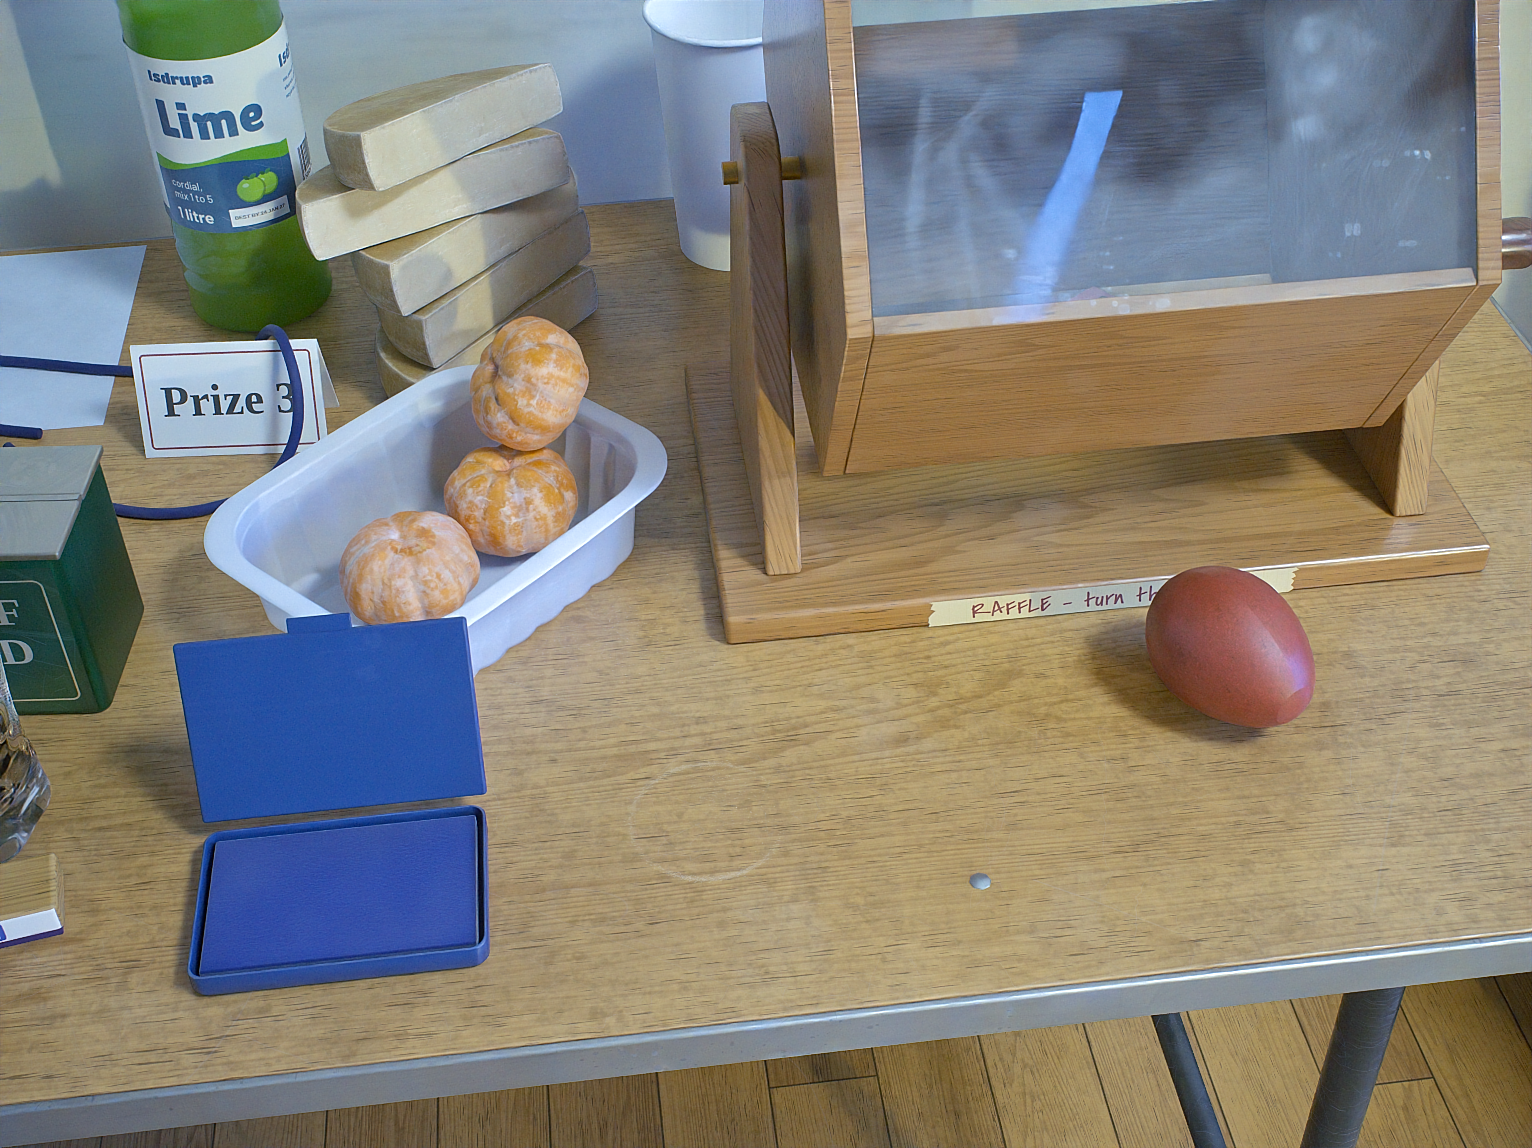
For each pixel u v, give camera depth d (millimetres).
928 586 837
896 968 699
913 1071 1492
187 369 931
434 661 731
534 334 847
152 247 1102
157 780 779
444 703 736
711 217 1047
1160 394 782
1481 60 705
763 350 801
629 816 758
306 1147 1450
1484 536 857
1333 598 850
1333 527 862
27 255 1098
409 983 698
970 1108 1465
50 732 801
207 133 950
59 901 712
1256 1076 1482
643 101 1129
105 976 703
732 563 851
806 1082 1486
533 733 795
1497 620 836
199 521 908
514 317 986
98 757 789
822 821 754
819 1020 683
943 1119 1458
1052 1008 695
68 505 772
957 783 769
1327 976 703
